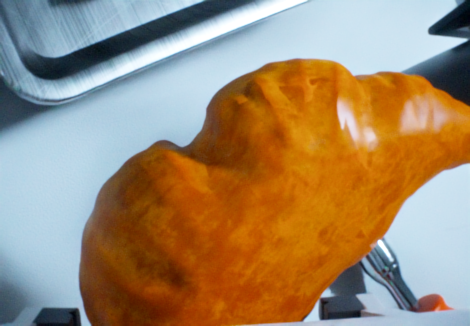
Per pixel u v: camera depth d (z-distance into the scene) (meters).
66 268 0.263
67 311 0.191
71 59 0.273
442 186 0.341
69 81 0.245
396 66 0.343
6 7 0.266
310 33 0.326
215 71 0.303
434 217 0.336
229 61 0.306
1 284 0.252
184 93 0.295
